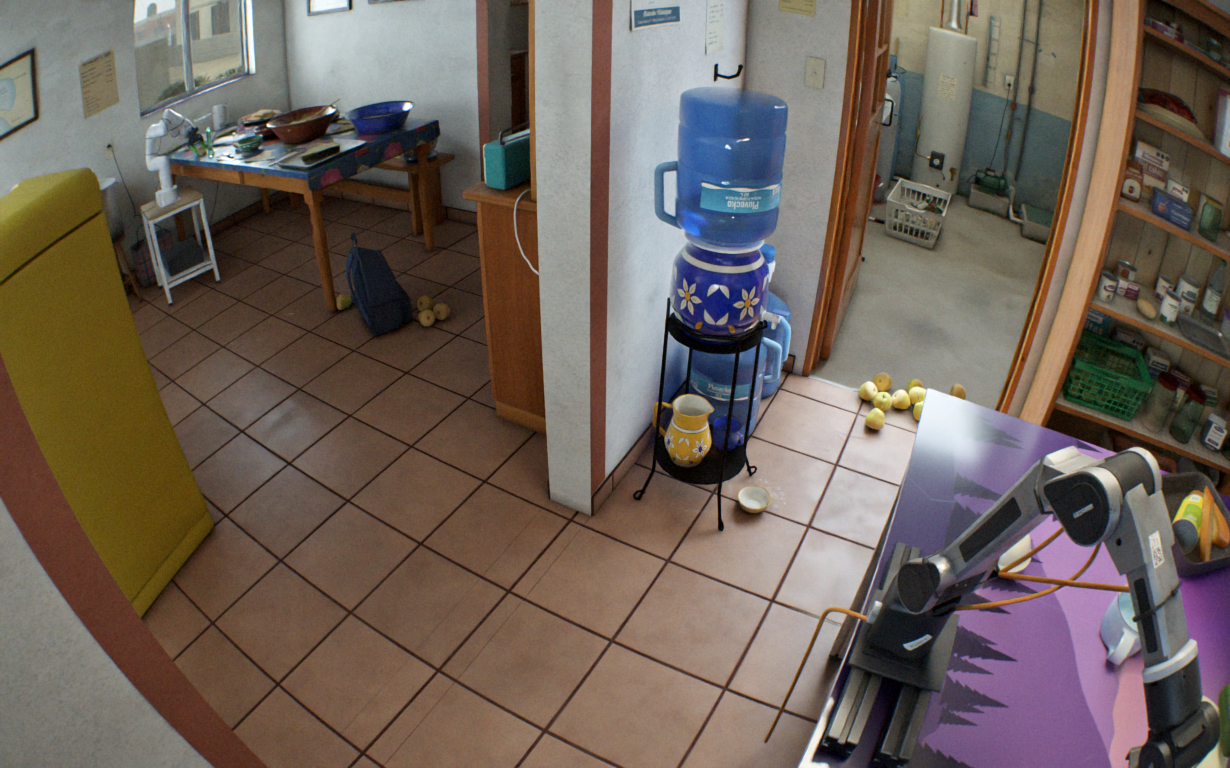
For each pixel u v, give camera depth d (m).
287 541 2.026
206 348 2.956
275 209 4.474
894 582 0.739
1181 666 0.324
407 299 3.079
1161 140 1.585
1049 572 0.880
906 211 4.009
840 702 0.700
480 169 3.869
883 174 4.534
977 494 1.033
